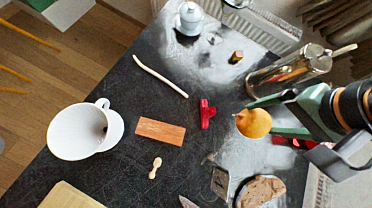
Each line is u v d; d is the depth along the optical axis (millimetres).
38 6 920
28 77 1004
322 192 423
